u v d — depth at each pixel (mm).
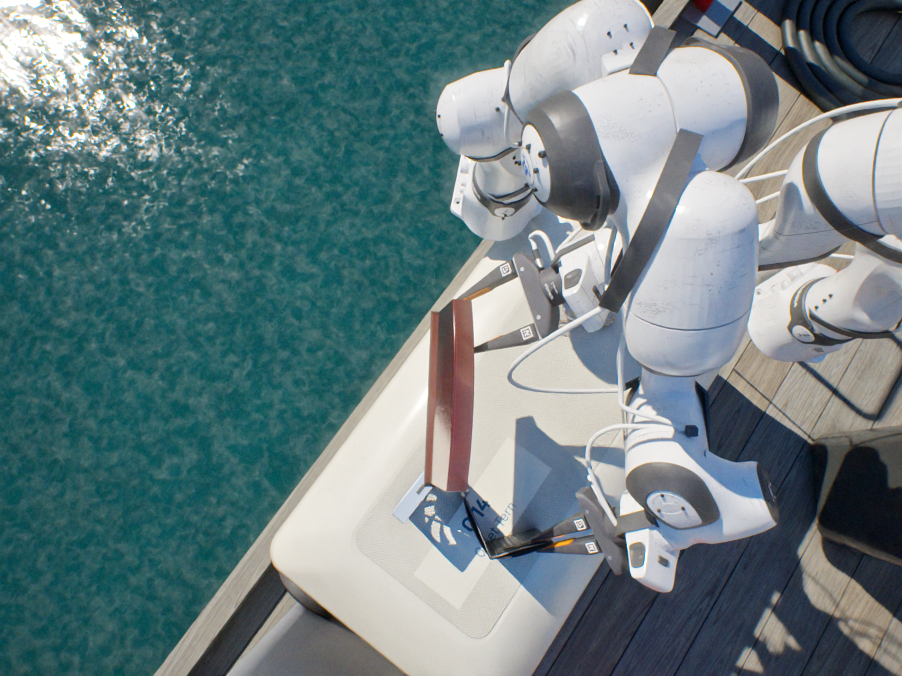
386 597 923
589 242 622
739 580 1514
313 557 943
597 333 1024
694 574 1516
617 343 1020
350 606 941
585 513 752
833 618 1496
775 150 1805
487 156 761
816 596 1508
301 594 1309
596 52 460
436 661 908
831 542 1510
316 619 1306
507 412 990
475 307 1052
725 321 430
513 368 590
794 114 1835
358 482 968
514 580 929
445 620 915
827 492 1502
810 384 1636
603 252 607
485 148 735
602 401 997
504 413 990
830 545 1537
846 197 459
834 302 829
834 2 1902
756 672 1465
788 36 1856
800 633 1487
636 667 1464
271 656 997
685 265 405
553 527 806
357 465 987
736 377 1638
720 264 400
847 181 454
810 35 1872
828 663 1472
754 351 1656
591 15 456
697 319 427
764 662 1470
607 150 414
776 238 557
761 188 1774
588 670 1461
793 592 1509
